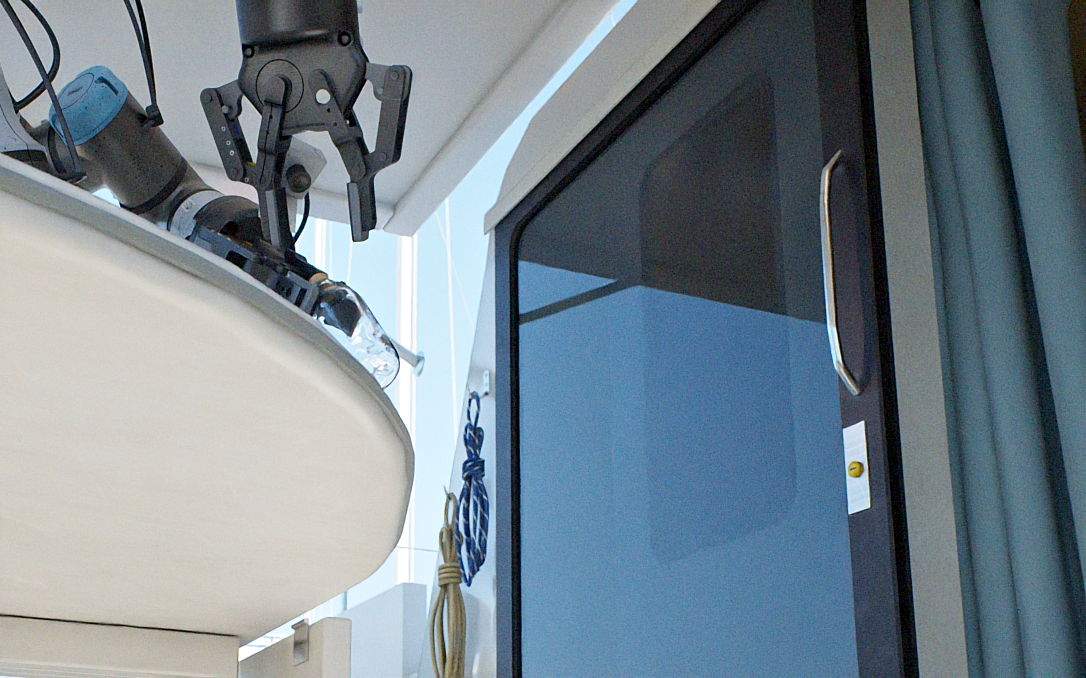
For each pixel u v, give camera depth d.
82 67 2.805
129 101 0.929
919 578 1.743
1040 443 1.758
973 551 1.799
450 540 2.929
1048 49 1.812
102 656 1.177
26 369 0.567
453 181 3.176
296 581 0.985
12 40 2.719
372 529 0.824
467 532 2.858
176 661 1.201
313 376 0.568
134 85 2.866
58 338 0.532
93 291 0.486
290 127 0.778
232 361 0.551
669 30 2.237
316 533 0.838
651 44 2.290
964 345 1.853
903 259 1.857
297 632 1.162
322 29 0.734
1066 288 1.698
